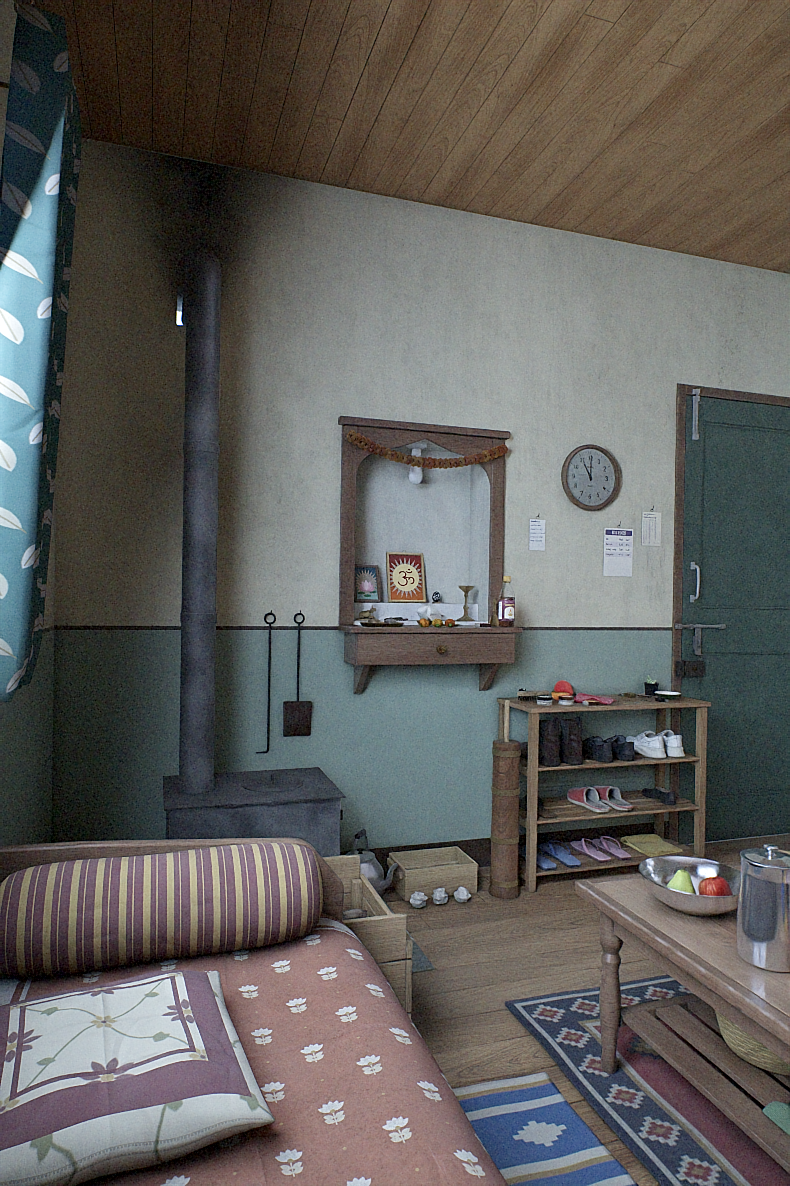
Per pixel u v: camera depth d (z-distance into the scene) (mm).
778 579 3503
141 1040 924
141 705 2617
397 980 1689
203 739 2226
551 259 3108
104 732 2579
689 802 3100
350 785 2857
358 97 2311
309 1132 907
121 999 1019
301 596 2791
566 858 2916
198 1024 970
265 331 2740
